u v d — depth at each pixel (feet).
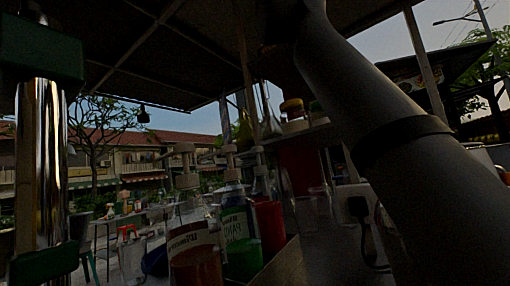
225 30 3.220
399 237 0.647
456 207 0.231
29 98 0.612
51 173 0.610
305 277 1.249
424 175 0.261
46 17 0.682
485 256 0.205
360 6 3.208
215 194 3.858
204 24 3.059
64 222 0.621
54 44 0.668
